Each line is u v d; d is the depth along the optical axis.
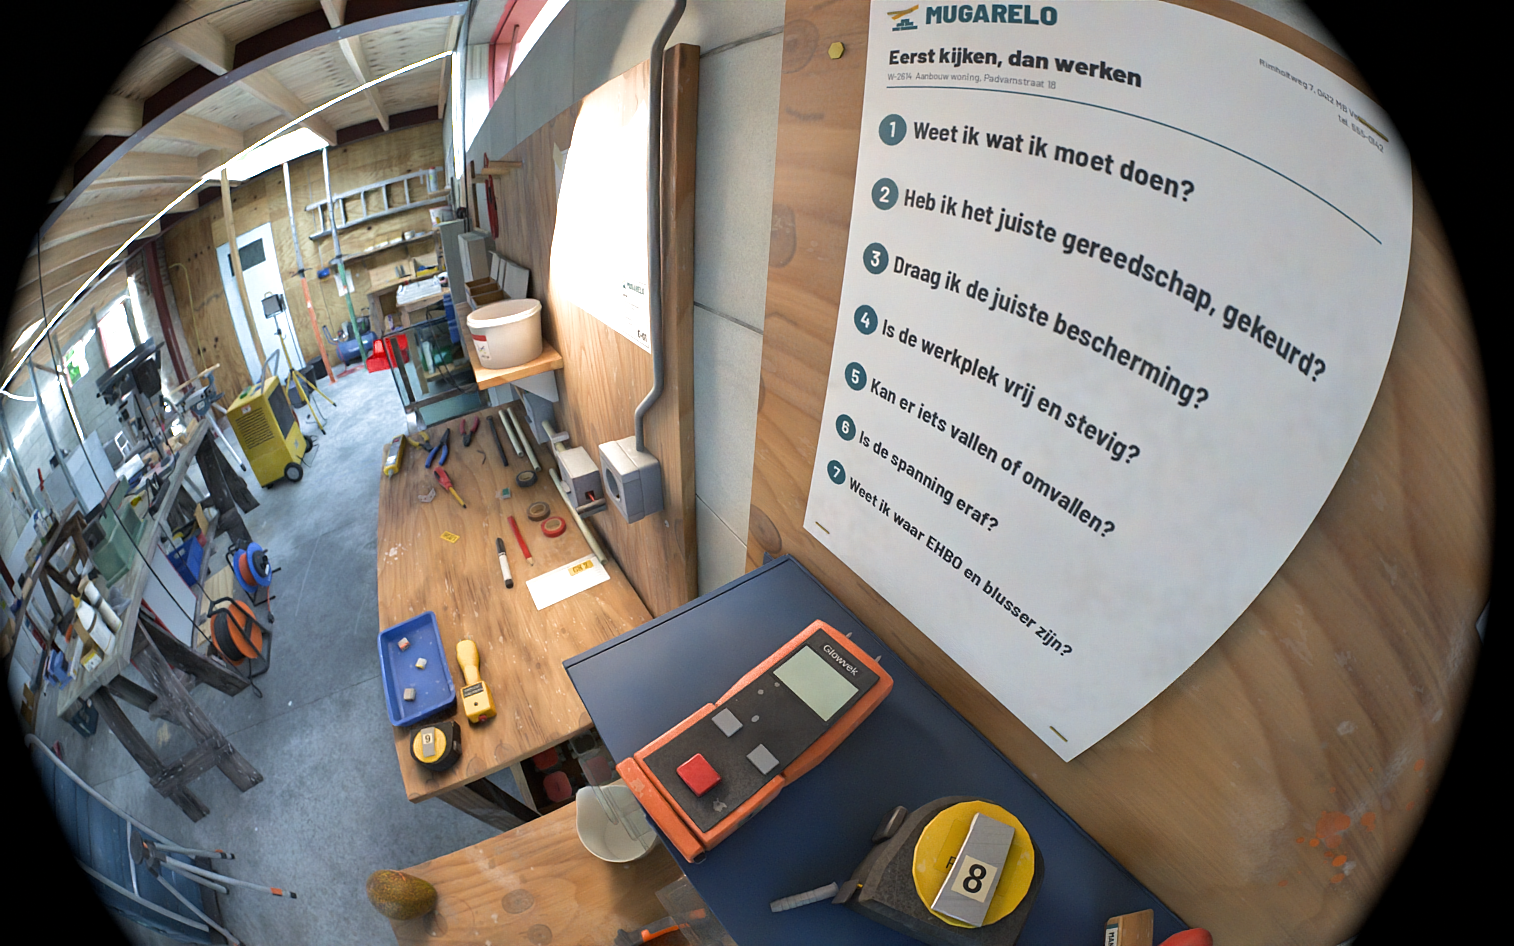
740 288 0.286
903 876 0.126
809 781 0.192
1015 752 0.191
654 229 0.300
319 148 2.187
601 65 0.312
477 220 1.423
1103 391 0.114
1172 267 0.079
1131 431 0.110
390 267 3.959
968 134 0.112
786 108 0.169
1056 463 0.138
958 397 0.165
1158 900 0.104
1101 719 0.141
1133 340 0.099
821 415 0.241
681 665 0.242
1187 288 0.078
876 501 0.226
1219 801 0.087
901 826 0.147
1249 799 0.073
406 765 0.486
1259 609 0.079
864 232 0.169
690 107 0.235
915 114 0.122
